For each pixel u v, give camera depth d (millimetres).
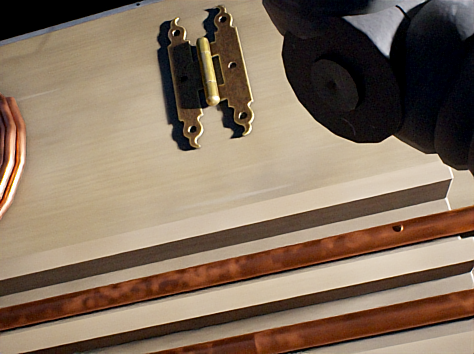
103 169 280
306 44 53
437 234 220
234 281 237
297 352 221
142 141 281
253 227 226
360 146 256
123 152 281
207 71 280
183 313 213
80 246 233
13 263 236
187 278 231
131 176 275
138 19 312
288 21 53
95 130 290
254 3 299
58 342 219
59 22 1084
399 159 250
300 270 233
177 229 227
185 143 276
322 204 218
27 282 244
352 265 207
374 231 223
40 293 253
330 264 231
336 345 219
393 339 215
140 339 235
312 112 59
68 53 313
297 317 226
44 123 298
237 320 230
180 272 234
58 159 288
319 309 225
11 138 285
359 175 251
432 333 213
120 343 236
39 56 317
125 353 235
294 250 227
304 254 225
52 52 316
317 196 220
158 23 308
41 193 282
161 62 297
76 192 278
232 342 218
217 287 237
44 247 270
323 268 209
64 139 292
